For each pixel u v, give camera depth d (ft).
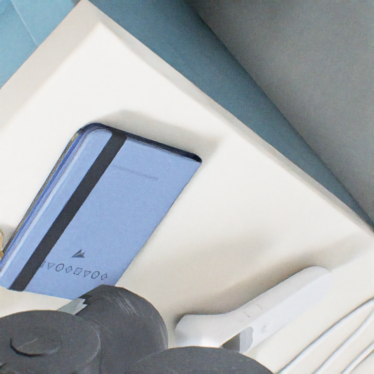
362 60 3.632
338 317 2.814
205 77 2.689
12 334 0.596
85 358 0.575
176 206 2.156
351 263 2.649
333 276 2.536
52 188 1.926
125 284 2.260
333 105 3.633
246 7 4.161
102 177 1.941
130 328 0.628
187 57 2.719
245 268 2.437
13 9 2.146
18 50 2.065
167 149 1.996
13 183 1.889
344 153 3.509
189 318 2.412
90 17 1.760
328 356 2.945
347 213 2.502
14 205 1.930
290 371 2.900
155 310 0.663
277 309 2.431
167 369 0.406
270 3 4.076
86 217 1.997
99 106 1.857
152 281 2.299
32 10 2.046
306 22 3.897
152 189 2.026
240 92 3.132
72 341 0.592
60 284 2.099
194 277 2.364
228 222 2.280
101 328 0.616
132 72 1.838
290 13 3.976
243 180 2.202
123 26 2.198
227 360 0.414
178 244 2.250
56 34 1.807
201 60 2.948
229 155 2.123
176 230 2.212
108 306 0.636
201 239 2.277
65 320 0.615
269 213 2.329
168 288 2.346
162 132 1.981
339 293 2.727
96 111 1.862
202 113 1.997
